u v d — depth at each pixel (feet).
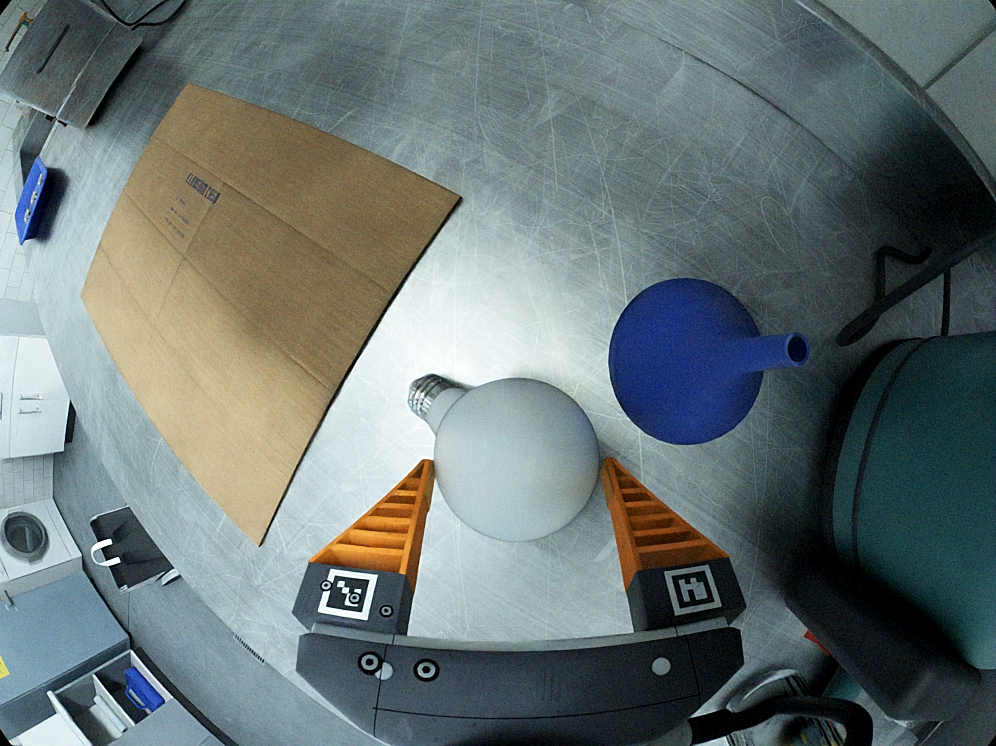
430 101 0.796
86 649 3.400
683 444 0.709
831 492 0.622
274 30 0.883
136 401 0.924
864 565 0.498
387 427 0.800
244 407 0.839
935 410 0.377
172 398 0.881
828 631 0.462
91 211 1.017
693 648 0.306
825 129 0.620
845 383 0.668
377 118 0.814
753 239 0.702
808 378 0.684
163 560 3.863
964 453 0.286
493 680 0.298
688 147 0.720
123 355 0.924
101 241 0.972
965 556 0.232
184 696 4.564
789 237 0.689
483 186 0.778
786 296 0.692
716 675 0.275
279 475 0.824
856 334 0.641
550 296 0.759
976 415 0.280
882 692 0.259
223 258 0.856
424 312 0.791
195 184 0.885
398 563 0.444
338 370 0.803
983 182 0.309
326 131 0.833
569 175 0.754
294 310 0.820
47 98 0.684
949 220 0.475
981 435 0.259
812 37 0.424
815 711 0.188
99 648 3.701
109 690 3.635
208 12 0.964
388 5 0.823
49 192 1.116
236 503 0.845
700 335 0.553
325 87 0.839
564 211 0.756
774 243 0.695
